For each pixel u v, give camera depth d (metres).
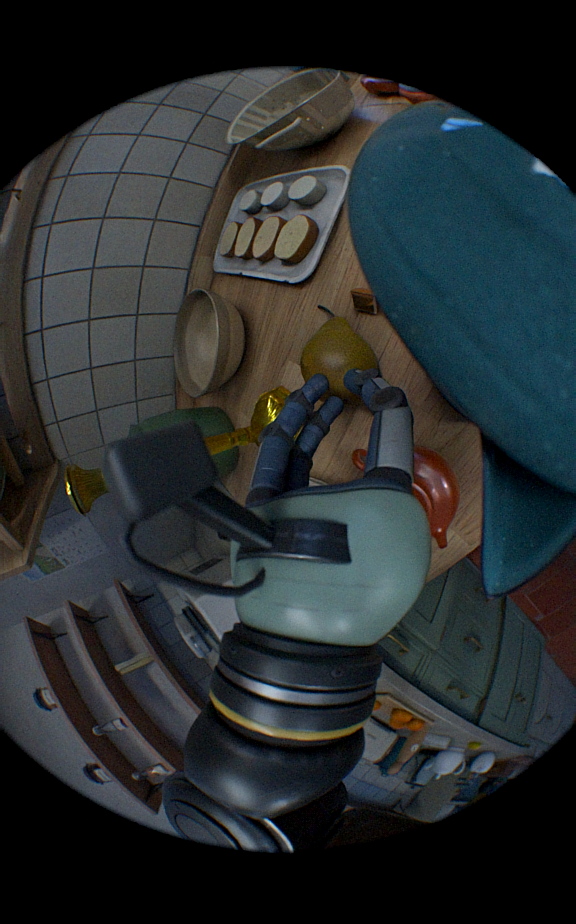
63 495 0.412
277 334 0.300
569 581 0.376
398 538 0.057
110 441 0.454
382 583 0.052
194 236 0.278
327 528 0.063
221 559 0.683
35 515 0.239
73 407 0.332
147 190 0.138
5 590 0.262
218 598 0.420
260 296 0.297
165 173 0.124
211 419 0.416
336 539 0.060
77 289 0.199
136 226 0.189
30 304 0.139
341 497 0.071
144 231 0.207
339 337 0.178
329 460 0.304
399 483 0.076
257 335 0.328
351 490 0.072
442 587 0.651
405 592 0.051
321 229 0.185
